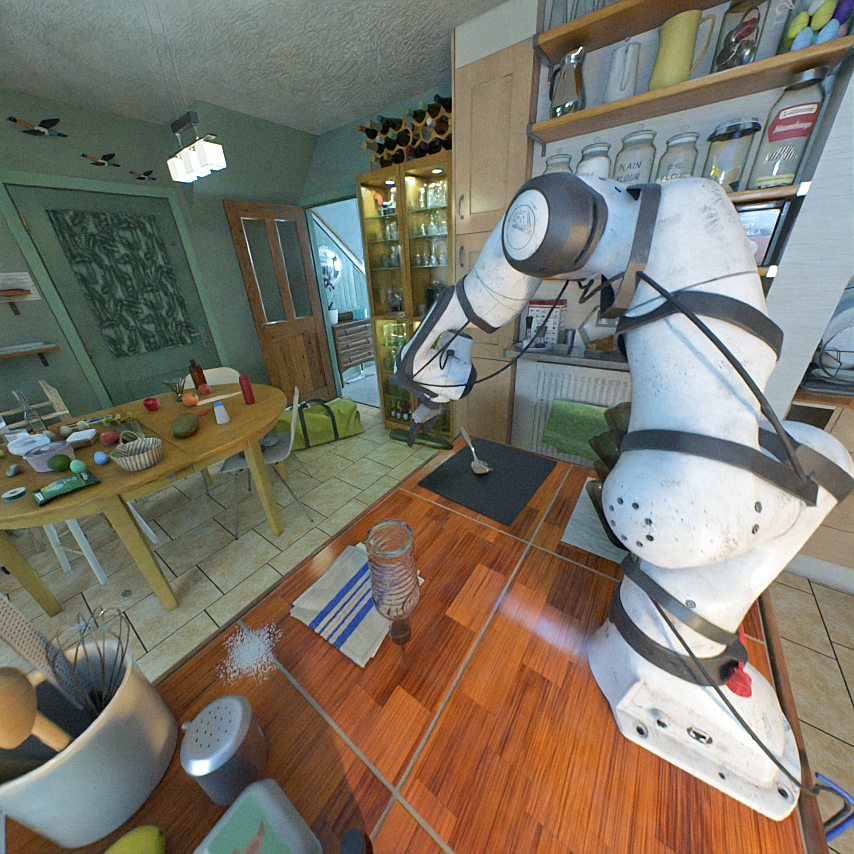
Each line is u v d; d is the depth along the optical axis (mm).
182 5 1352
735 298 278
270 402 1983
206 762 342
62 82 1822
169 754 412
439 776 391
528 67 1464
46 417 1926
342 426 3004
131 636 1484
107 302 2364
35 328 2130
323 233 4059
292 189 3001
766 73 1055
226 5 1365
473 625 551
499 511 789
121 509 1323
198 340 2891
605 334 1758
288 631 558
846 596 1476
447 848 344
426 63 1844
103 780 340
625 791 373
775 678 461
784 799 356
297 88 2021
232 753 352
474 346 2146
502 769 394
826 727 1084
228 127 2304
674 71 1173
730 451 266
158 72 1784
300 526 2062
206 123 2207
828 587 1520
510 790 378
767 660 482
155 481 1390
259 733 402
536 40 1317
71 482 1242
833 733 1070
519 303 526
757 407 271
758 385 275
